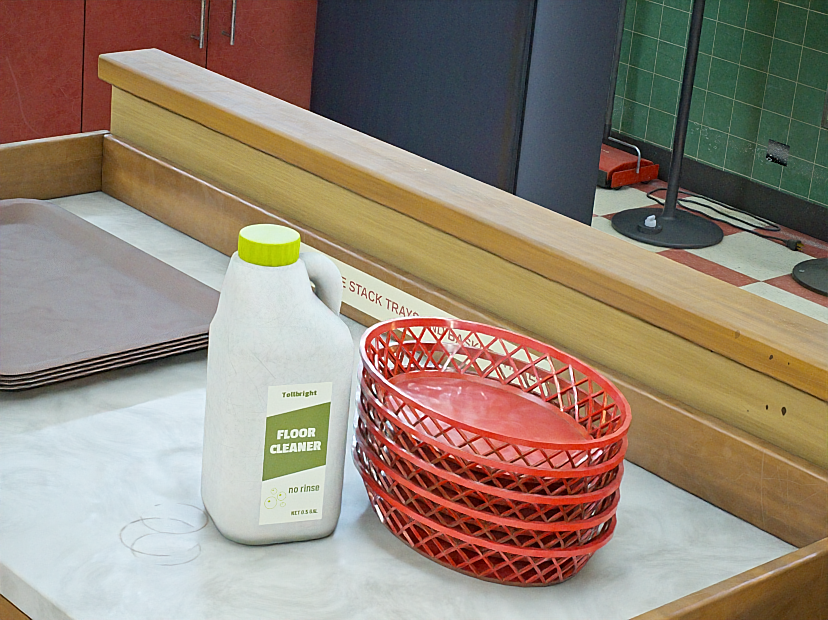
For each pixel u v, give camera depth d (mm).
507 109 4209
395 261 1936
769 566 1408
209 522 1544
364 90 4356
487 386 1617
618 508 1631
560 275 1737
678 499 1657
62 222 2081
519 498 1439
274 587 1458
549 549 1456
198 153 2153
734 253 5610
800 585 1429
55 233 2078
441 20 4210
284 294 1452
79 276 1971
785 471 1585
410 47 4264
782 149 5840
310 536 1522
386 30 4283
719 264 5508
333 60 4385
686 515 1630
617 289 1688
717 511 1642
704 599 1355
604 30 4515
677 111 6117
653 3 6111
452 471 1512
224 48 4937
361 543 1534
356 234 1974
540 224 1797
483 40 4182
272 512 1499
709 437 1640
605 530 1509
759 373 1616
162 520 1540
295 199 2038
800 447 1598
